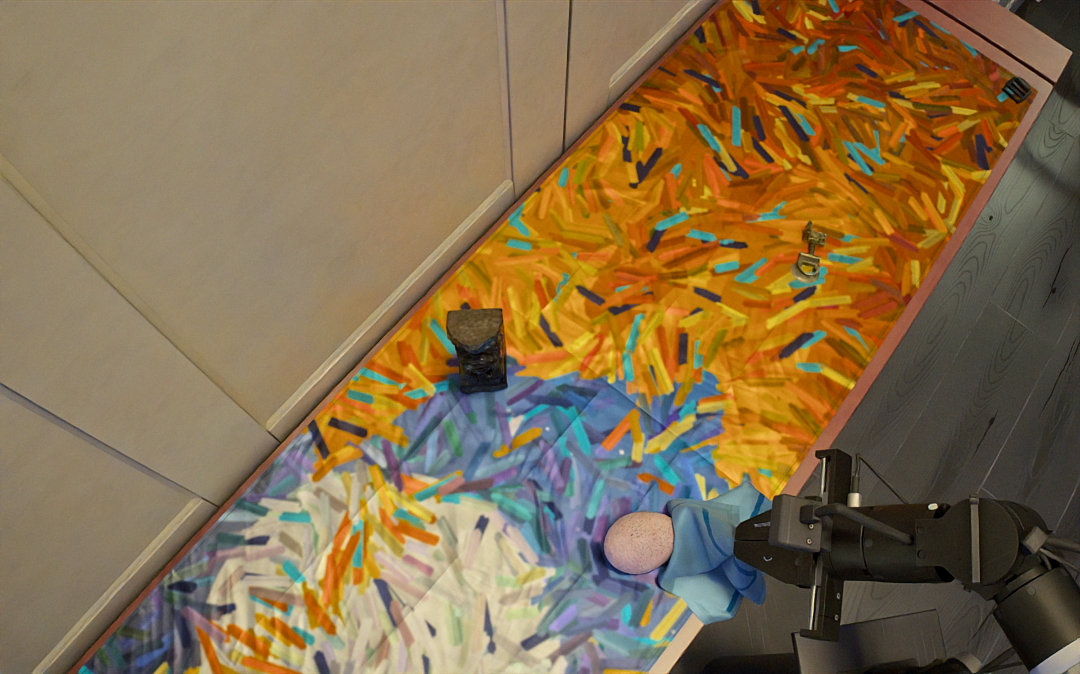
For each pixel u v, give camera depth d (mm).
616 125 1002
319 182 630
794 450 836
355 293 796
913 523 535
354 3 530
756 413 852
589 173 973
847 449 1612
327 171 629
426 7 597
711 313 899
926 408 1645
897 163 981
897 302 904
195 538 800
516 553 796
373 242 762
